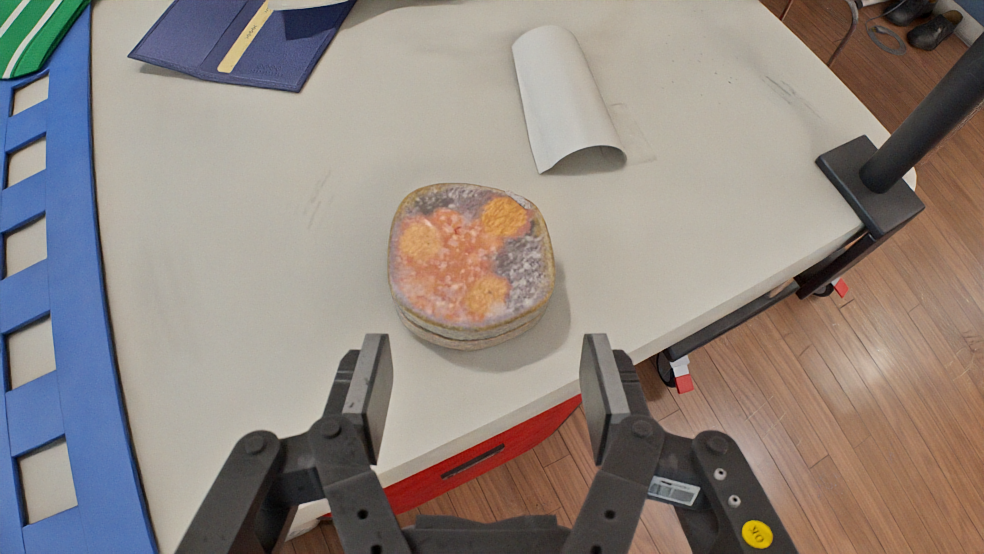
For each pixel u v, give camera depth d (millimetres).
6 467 205
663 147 299
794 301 1065
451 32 340
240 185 283
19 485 204
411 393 235
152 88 318
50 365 234
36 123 300
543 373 240
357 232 271
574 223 275
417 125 303
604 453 143
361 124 303
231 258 263
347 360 160
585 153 296
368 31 340
